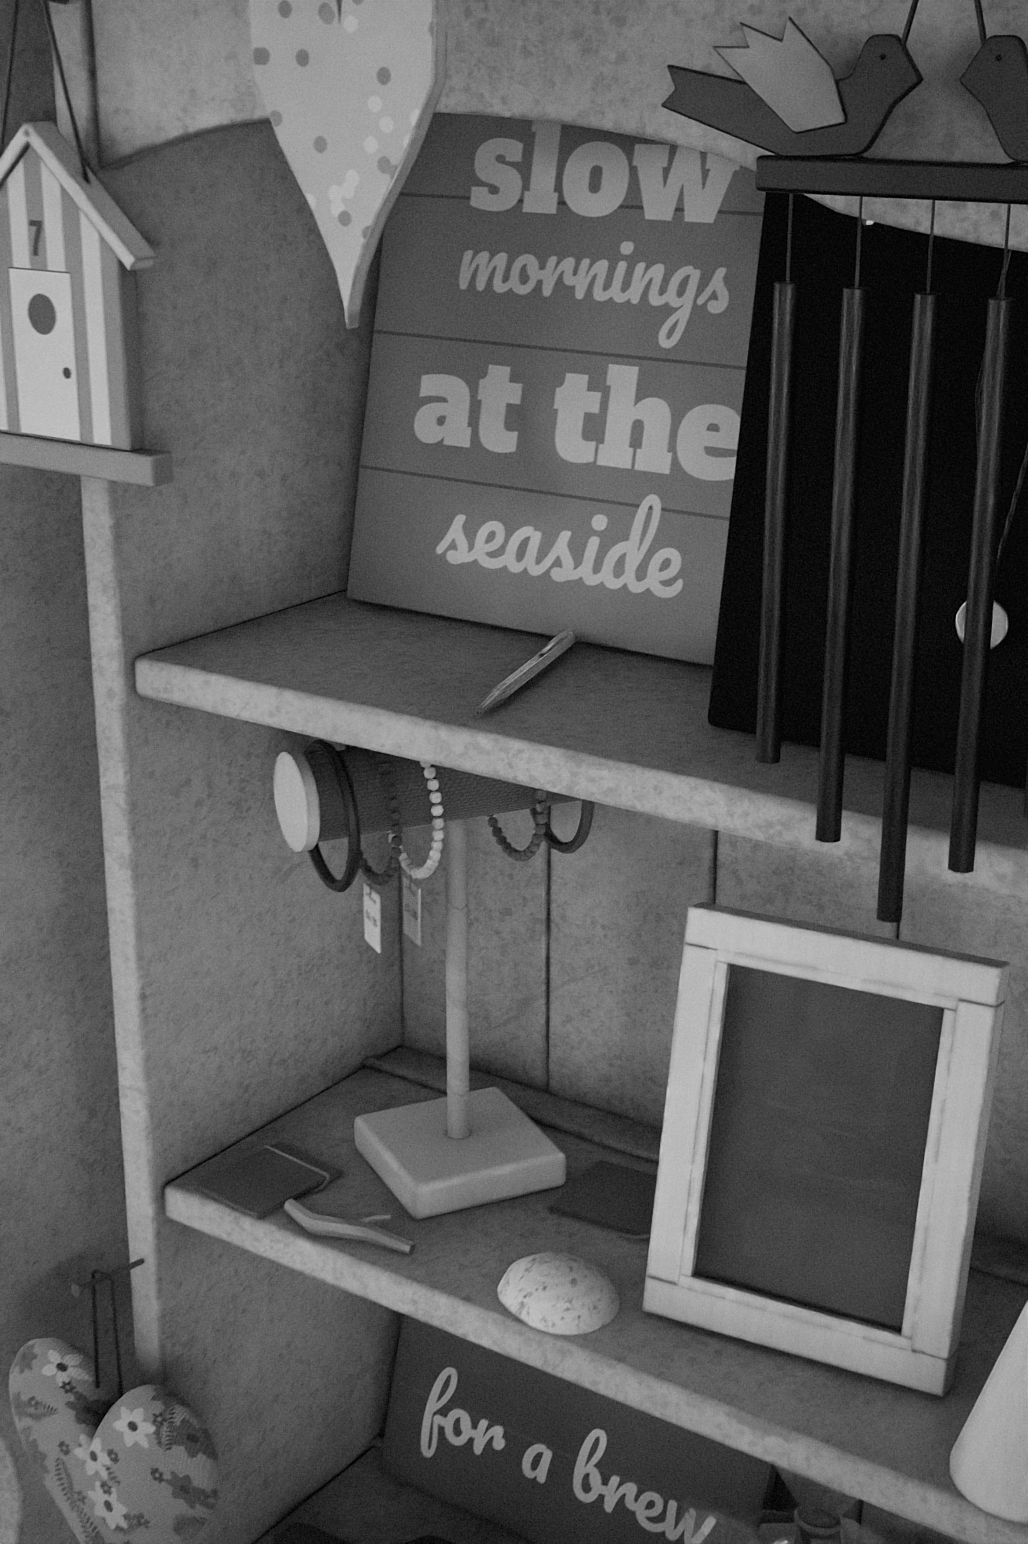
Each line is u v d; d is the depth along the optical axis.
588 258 1.025
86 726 1.213
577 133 1.023
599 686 0.982
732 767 0.876
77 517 1.178
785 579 0.783
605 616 1.035
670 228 0.999
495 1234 1.073
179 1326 1.154
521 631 1.070
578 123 0.811
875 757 0.879
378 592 1.110
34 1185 1.249
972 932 1.036
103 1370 1.147
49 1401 1.138
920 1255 0.940
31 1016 1.221
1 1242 1.235
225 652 1.034
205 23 0.899
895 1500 0.899
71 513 1.174
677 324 1.001
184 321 1.016
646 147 1.003
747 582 0.902
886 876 0.787
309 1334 1.254
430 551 1.089
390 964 1.250
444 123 1.065
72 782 1.213
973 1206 0.935
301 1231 1.076
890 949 0.935
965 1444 0.888
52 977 1.229
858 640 0.877
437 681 0.989
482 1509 1.259
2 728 1.162
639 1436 1.201
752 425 0.892
